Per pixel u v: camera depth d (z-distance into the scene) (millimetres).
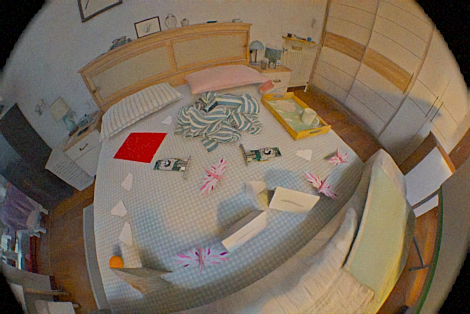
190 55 974
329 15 951
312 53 1493
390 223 267
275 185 520
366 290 186
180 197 501
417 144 734
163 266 360
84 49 469
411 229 274
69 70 490
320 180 500
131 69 793
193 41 878
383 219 278
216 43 975
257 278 346
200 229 436
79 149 801
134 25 567
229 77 896
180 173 559
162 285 285
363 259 225
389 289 178
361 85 1252
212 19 862
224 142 637
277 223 443
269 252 390
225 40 980
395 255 214
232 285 336
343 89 1584
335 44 1238
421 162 526
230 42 1014
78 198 1011
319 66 1742
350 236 277
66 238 732
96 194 500
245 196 499
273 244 404
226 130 600
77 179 949
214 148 622
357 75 1225
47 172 664
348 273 226
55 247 627
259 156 597
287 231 426
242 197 497
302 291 215
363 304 161
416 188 621
